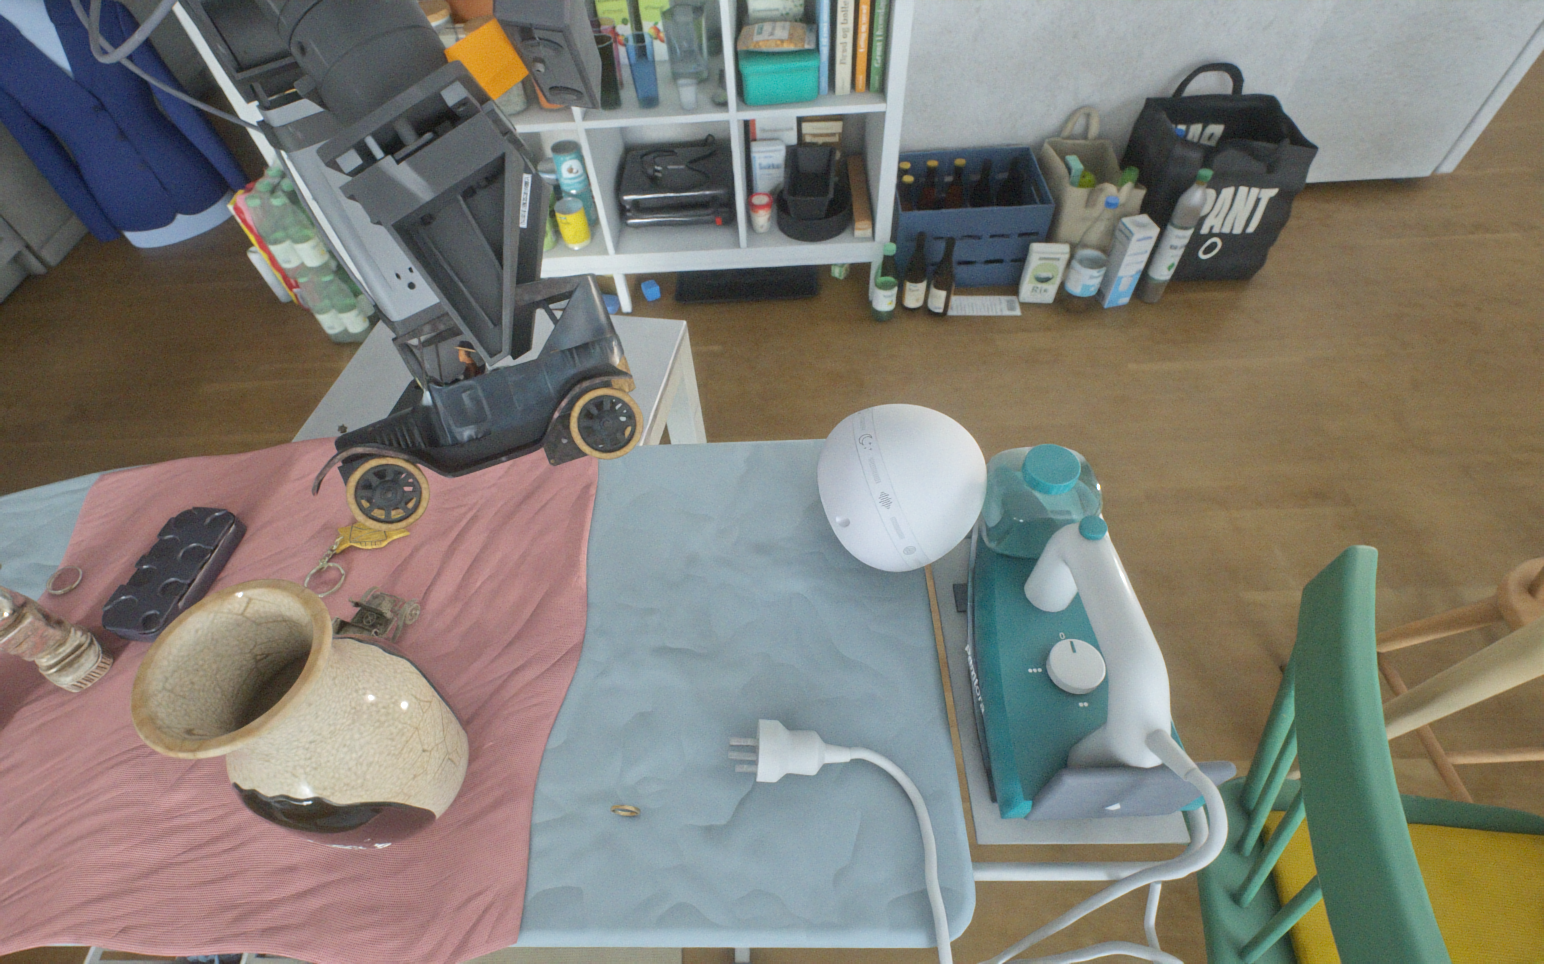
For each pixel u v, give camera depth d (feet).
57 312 7.540
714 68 5.855
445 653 1.744
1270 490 5.304
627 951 3.817
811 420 5.992
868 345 6.485
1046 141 6.716
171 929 1.426
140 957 3.956
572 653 1.726
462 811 1.528
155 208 7.862
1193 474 5.431
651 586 1.828
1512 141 7.753
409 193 1.032
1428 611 4.677
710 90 5.632
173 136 7.756
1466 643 4.537
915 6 5.964
